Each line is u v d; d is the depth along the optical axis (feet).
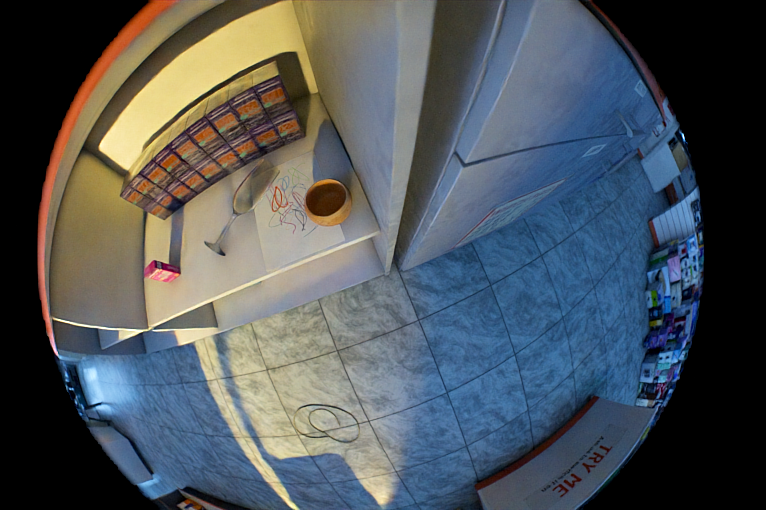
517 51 0.189
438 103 0.495
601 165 1.330
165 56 0.559
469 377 2.352
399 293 2.688
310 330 2.628
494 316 2.529
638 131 0.294
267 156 1.521
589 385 1.982
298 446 2.181
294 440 2.211
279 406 2.363
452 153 0.571
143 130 0.977
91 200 0.679
